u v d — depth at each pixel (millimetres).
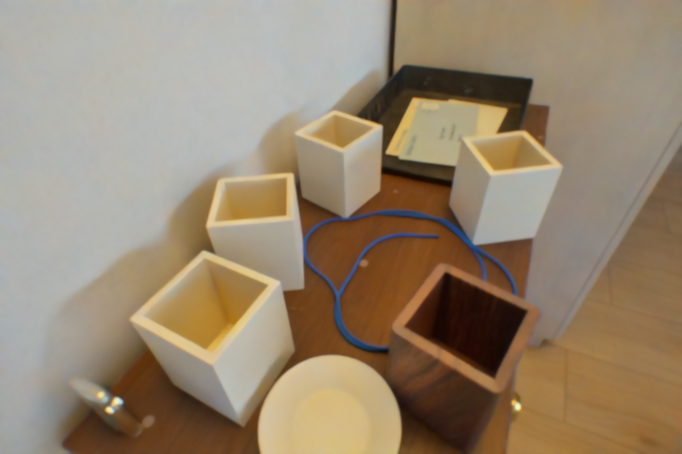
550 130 802
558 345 1229
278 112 513
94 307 330
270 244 374
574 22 674
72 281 306
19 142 248
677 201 1729
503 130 659
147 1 303
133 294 366
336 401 321
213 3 365
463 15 740
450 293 312
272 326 310
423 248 461
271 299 295
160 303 295
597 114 747
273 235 366
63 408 328
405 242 470
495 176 396
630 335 1243
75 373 330
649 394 1102
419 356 258
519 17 704
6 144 242
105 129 299
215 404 315
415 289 415
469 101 750
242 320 274
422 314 297
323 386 329
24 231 264
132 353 384
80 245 304
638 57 666
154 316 293
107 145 303
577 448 1007
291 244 376
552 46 710
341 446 295
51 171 270
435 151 610
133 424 308
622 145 762
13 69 235
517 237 462
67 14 254
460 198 479
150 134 337
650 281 1402
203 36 364
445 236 475
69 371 324
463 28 753
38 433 312
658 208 1700
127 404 335
